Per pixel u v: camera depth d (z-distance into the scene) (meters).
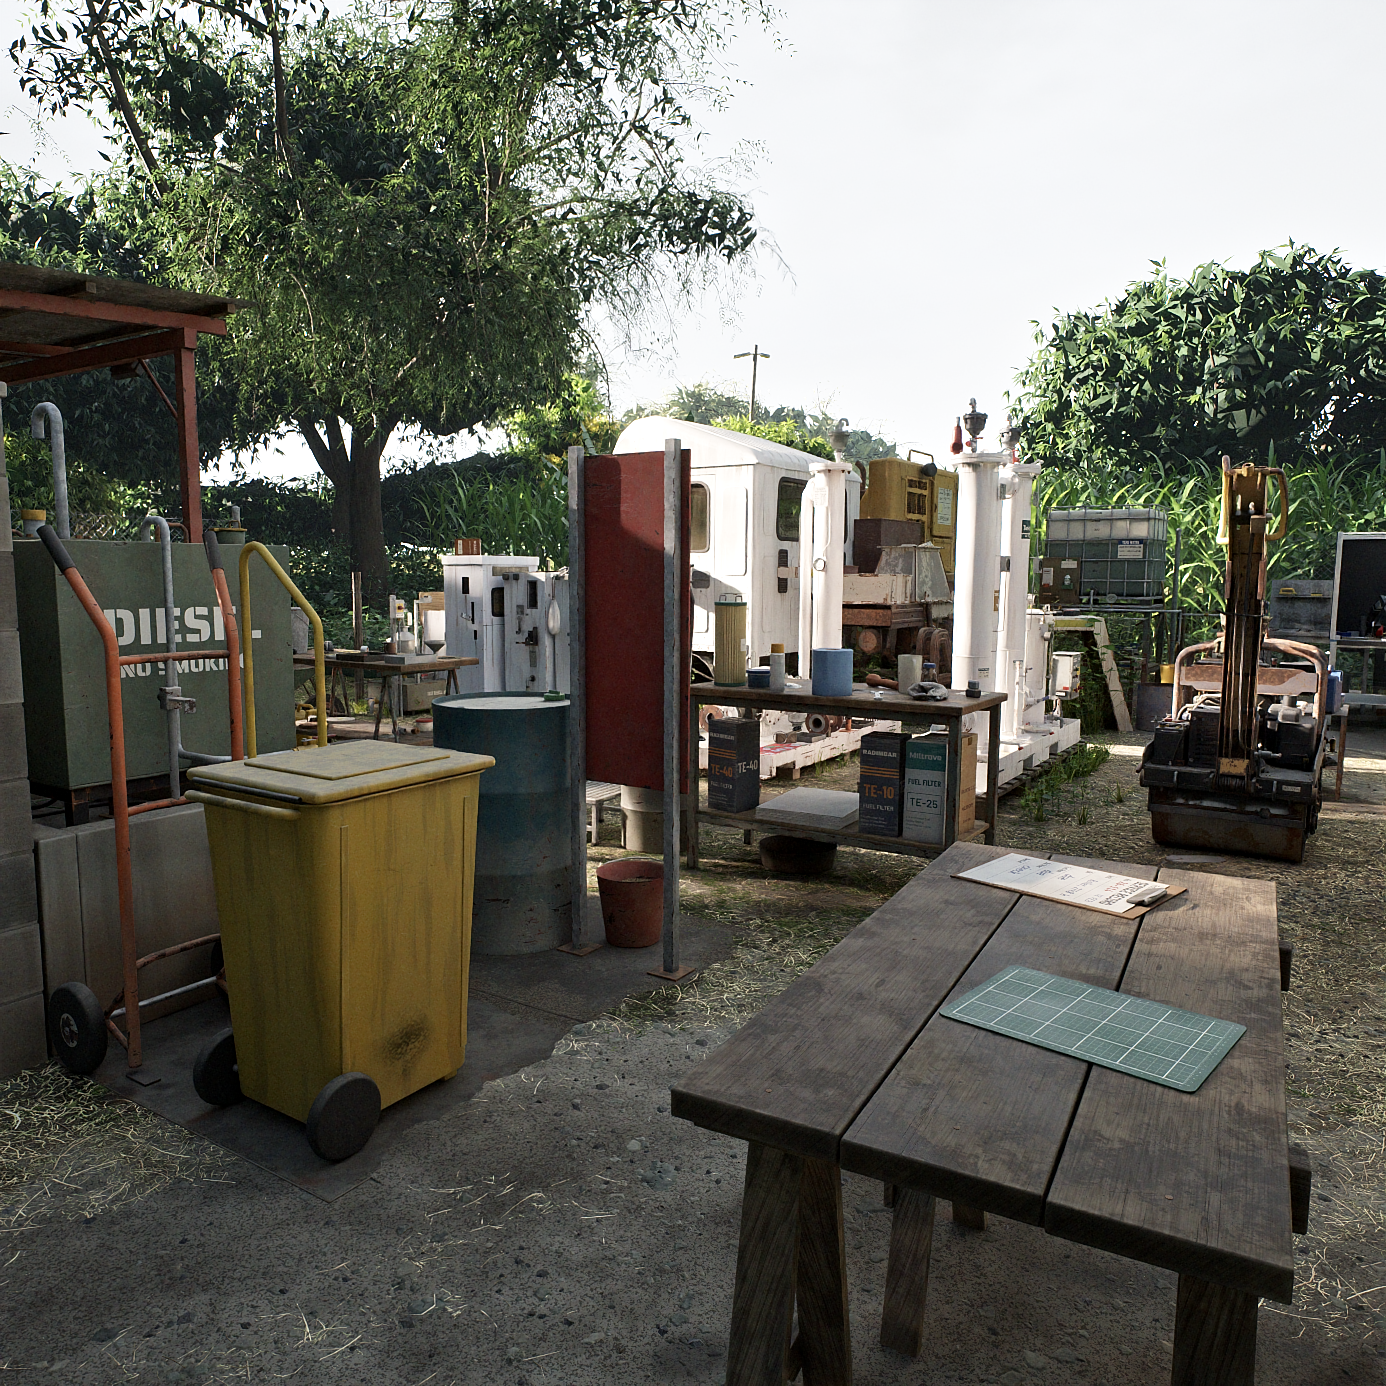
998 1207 0.939
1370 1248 2.112
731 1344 1.224
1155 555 11.638
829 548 8.100
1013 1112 1.060
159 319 5.266
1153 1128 1.031
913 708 4.107
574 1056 2.922
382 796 2.418
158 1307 1.925
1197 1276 0.857
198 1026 3.102
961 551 6.186
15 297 4.710
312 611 3.080
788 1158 1.222
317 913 2.332
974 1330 1.877
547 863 3.709
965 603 6.189
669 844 3.466
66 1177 2.336
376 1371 1.774
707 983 3.439
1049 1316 1.913
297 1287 1.981
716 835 5.397
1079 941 1.556
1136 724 9.193
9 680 2.739
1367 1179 2.353
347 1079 2.386
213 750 3.609
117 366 5.889
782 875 4.687
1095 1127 1.032
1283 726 4.962
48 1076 2.801
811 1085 1.114
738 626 4.662
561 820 3.737
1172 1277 2.021
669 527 3.345
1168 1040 1.221
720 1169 2.380
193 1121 2.567
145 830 3.076
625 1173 2.362
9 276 4.717
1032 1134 1.019
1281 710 5.022
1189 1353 1.025
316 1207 2.230
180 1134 2.516
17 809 2.777
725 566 9.300
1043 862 1.964
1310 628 10.967
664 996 3.336
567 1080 2.793
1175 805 5.043
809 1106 1.070
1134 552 11.488
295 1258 2.064
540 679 8.312
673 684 3.395
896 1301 1.839
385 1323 1.887
